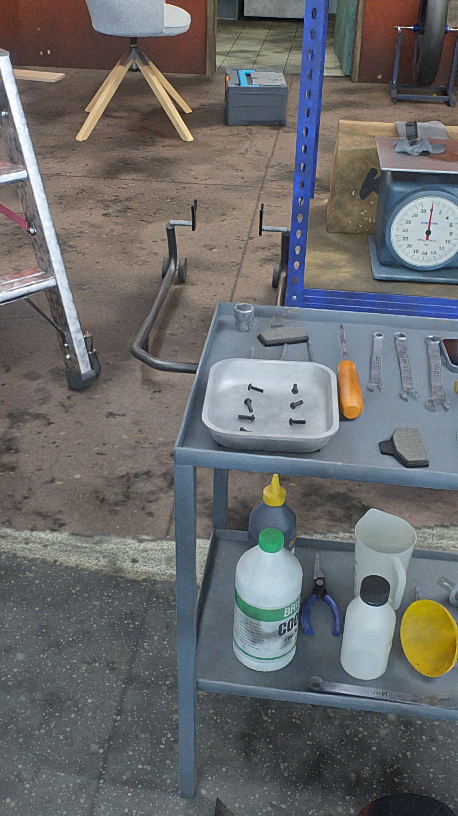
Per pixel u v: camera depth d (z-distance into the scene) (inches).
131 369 89.33
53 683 56.03
